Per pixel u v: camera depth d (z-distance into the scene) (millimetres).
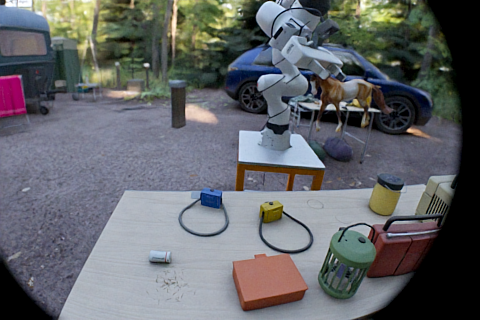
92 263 477
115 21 13108
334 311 377
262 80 1051
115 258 498
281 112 1079
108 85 9260
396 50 8186
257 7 8759
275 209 638
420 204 609
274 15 582
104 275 450
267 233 601
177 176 2215
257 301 382
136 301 400
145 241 558
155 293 421
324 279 410
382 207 652
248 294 389
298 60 473
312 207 714
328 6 573
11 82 3040
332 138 2882
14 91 3099
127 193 762
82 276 439
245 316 380
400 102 3585
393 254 410
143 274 463
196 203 724
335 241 397
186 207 691
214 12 9463
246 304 381
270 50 4640
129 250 525
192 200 739
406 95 3505
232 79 5038
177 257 515
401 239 403
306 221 648
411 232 418
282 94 1067
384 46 9219
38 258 1158
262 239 572
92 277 441
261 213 648
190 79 8760
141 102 5843
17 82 3108
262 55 4694
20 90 3163
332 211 692
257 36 8431
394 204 637
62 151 2671
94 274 449
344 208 705
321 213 683
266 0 8844
